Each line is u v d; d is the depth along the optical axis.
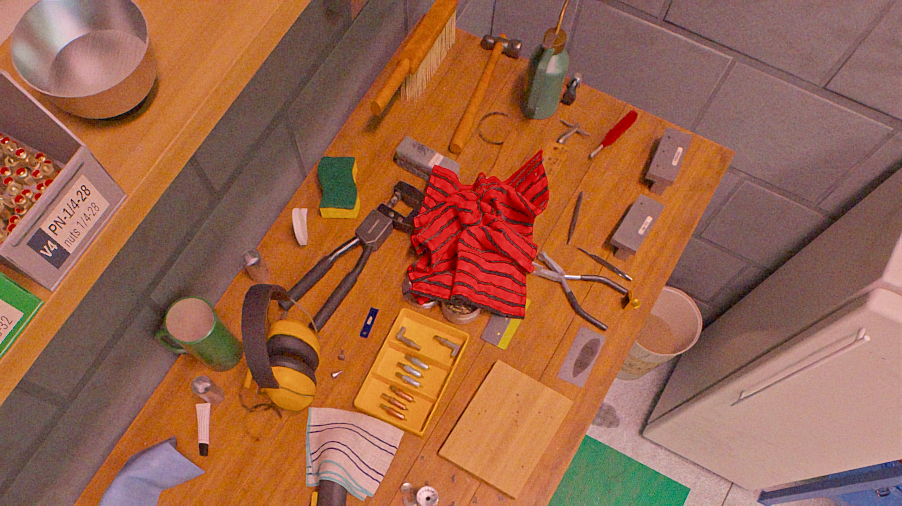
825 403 0.989
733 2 0.823
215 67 0.342
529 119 0.746
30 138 0.314
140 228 0.529
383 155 0.736
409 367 0.658
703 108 0.991
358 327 0.685
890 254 0.764
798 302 0.983
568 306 0.689
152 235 0.548
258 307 0.477
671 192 0.721
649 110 1.046
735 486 1.552
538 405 0.643
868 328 0.785
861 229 0.897
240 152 0.602
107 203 0.312
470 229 0.646
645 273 0.697
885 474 1.122
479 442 0.634
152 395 0.668
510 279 0.670
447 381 0.643
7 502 0.557
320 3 0.596
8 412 0.501
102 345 0.563
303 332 0.587
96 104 0.306
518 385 0.648
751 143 1.003
